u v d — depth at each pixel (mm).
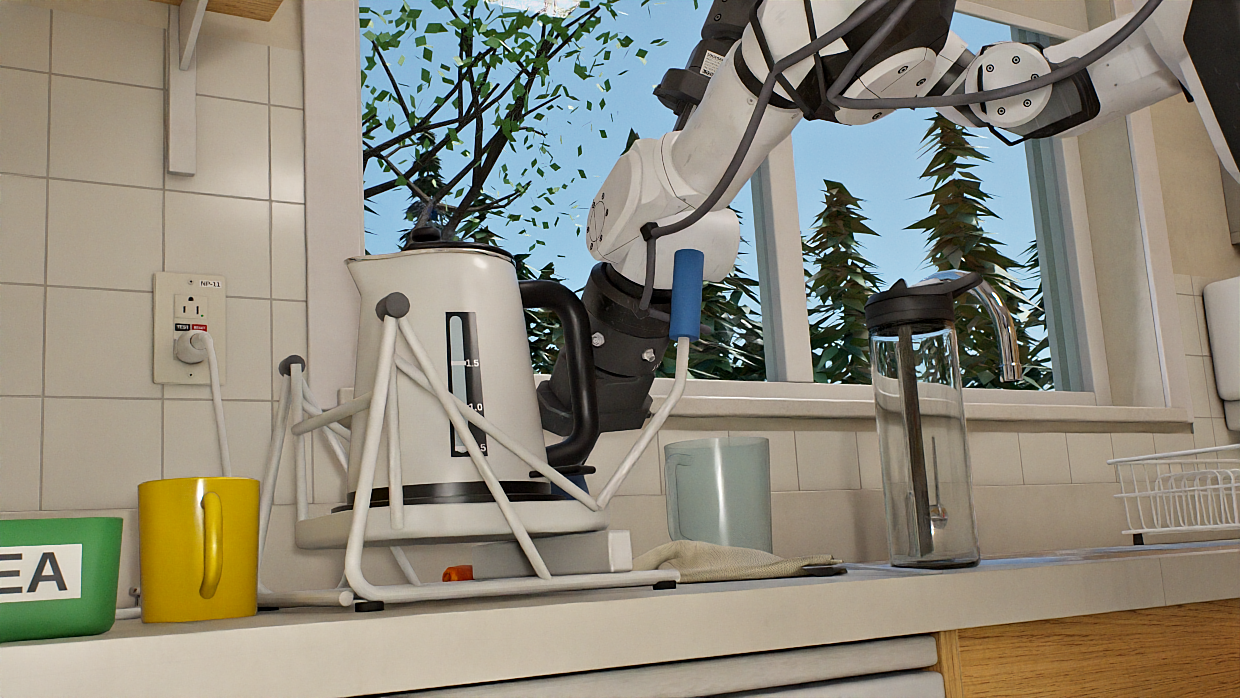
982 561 1090
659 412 925
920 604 820
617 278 1035
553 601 739
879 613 800
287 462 1250
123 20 1251
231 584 812
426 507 823
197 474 1202
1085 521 1844
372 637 623
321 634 610
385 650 625
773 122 867
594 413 1011
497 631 659
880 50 785
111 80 1228
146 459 1180
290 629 602
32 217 1166
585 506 886
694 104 1161
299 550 1224
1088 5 2194
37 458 1131
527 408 923
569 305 1017
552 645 674
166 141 1245
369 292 929
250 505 835
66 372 1157
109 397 1173
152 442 1186
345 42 1364
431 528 821
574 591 1007
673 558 1069
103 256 1193
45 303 1158
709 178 927
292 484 1249
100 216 1199
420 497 855
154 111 1245
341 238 1319
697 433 1522
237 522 822
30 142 1177
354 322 1310
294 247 1295
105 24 1235
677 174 941
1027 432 1845
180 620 796
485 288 921
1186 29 866
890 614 805
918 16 775
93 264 1187
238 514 823
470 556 1318
